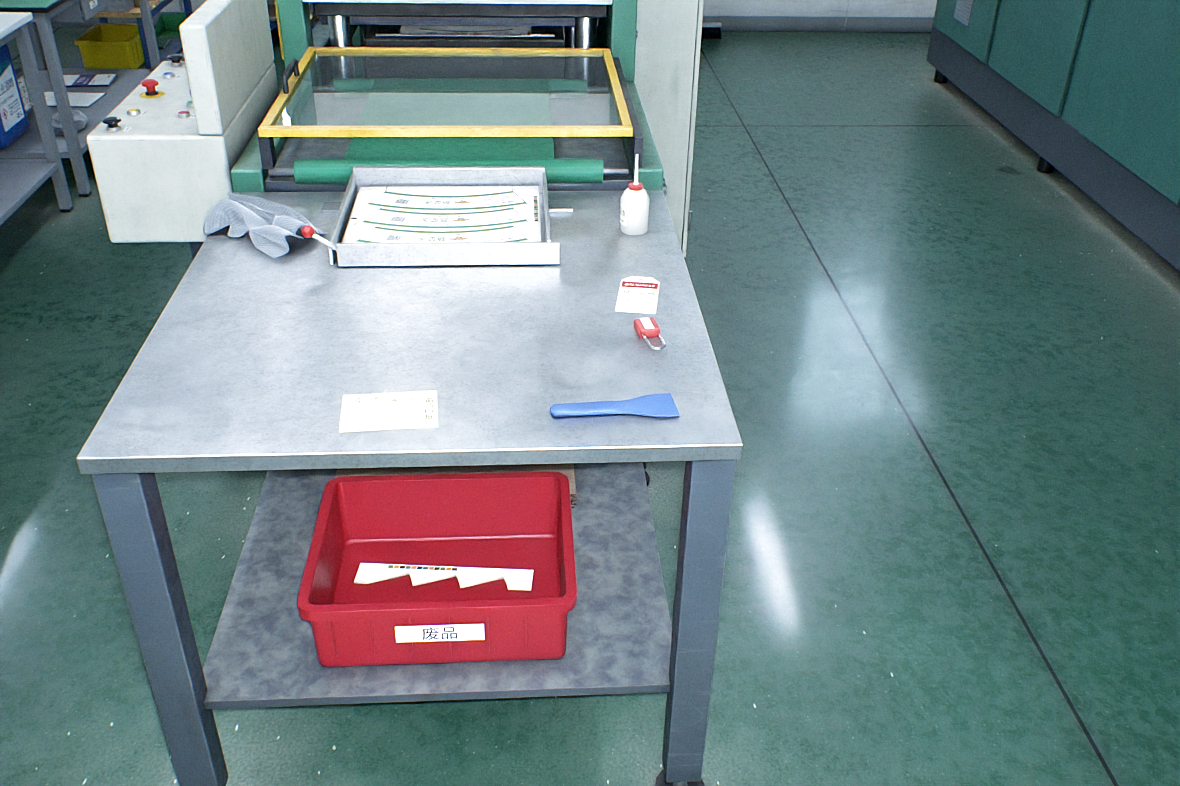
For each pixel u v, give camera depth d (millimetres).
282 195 2413
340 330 1891
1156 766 2206
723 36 7264
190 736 1915
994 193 4914
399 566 2215
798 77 6459
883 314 3877
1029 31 5172
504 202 2354
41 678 2339
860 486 2996
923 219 4635
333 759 2175
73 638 2442
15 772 2132
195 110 2353
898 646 2478
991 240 4461
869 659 2441
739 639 2486
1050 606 2602
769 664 2422
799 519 2866
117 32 6051
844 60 6811
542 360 1818
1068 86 4850
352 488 2218
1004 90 5492
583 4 3082
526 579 2190
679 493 2951
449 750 2201
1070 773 2186
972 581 2673
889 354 3631
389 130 2380
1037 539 2817
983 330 3791
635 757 2196
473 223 2253
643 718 2282
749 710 2307
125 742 2200
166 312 1933
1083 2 4673
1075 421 3303
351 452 1581
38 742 2195
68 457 3029
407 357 1817
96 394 3310
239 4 2547
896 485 3004
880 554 2752
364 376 1762
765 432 3214
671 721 1981
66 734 2213
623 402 1697
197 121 2366
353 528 2270
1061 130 4920
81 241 4254
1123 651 2480
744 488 2977
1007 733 2270
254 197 2311
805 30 7427
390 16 3067
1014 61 5334
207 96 2338
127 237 2496
